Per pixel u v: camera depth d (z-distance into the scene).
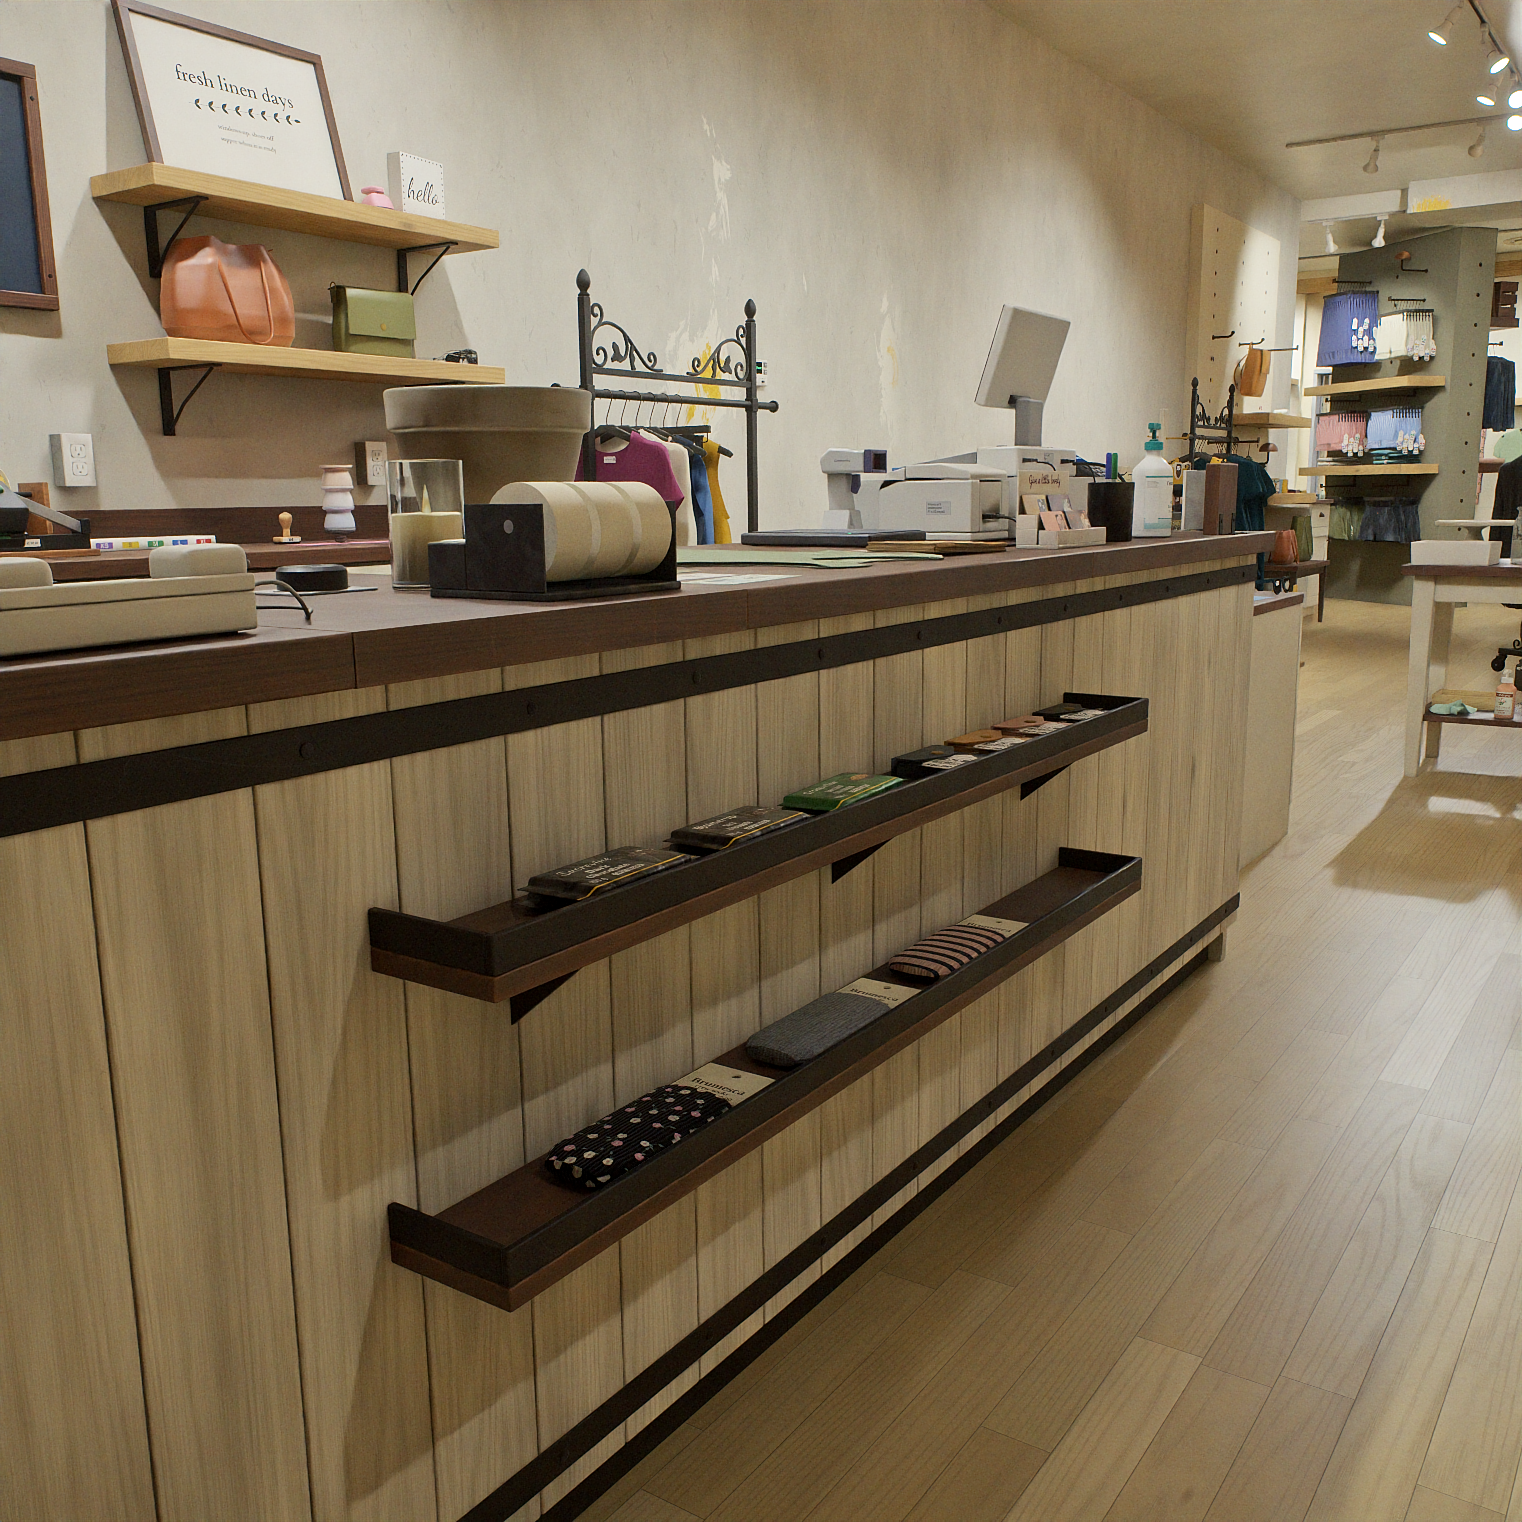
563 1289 1.300
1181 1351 1.696
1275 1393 1.615
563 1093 1.273
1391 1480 1.472
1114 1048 2.613
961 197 6.543
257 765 0.969
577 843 1.256
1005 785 1.685
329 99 3.611
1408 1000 2.837
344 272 3.762
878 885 1.722
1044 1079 2.234
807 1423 1.573
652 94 4.706
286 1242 1.033
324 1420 1.079
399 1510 1.154
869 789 1.487
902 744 1.737
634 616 1.243
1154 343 8.790
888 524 2.549
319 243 3.689
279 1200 1.024
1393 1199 2.049
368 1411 1.116
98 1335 0.915
